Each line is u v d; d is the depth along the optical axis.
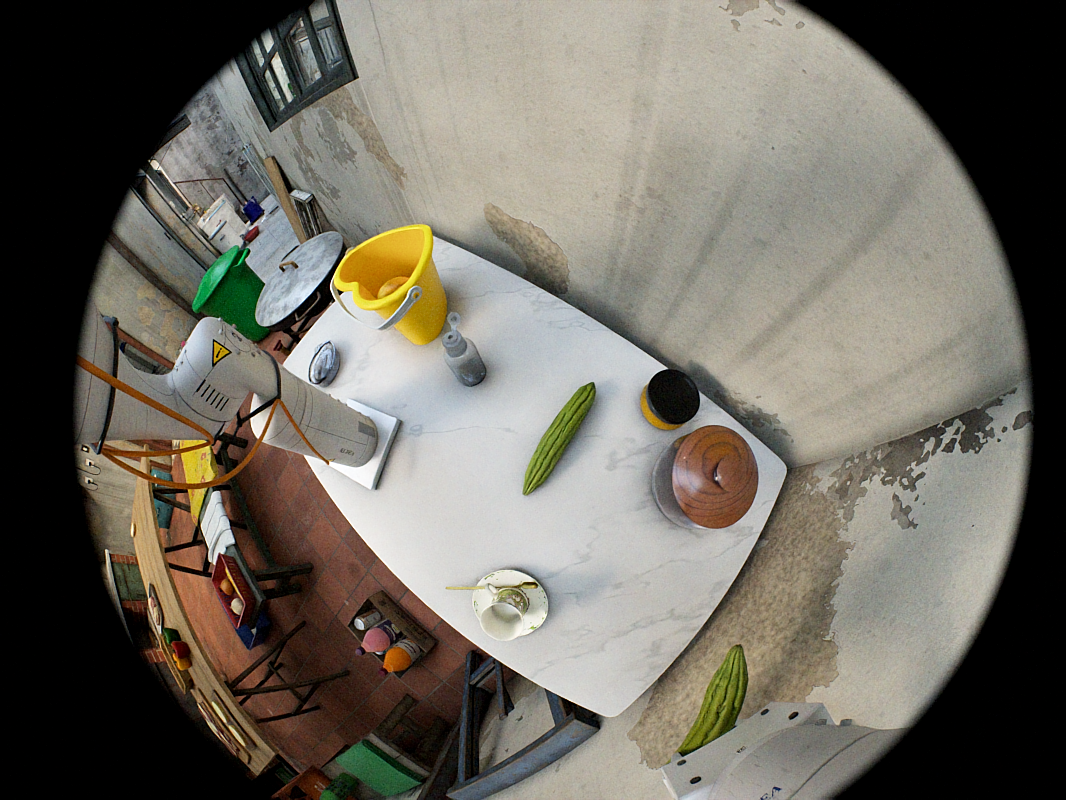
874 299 0.148
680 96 0.131
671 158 0.199
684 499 0.304
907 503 0.145
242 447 1.145
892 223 0.083
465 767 0.308
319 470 0.411
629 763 0.192
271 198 2.542
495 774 0.255
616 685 0.307
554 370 0.465
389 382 0.461
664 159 0.205
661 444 0.427
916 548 0.104
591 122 0.205
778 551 0.346
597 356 0.472
